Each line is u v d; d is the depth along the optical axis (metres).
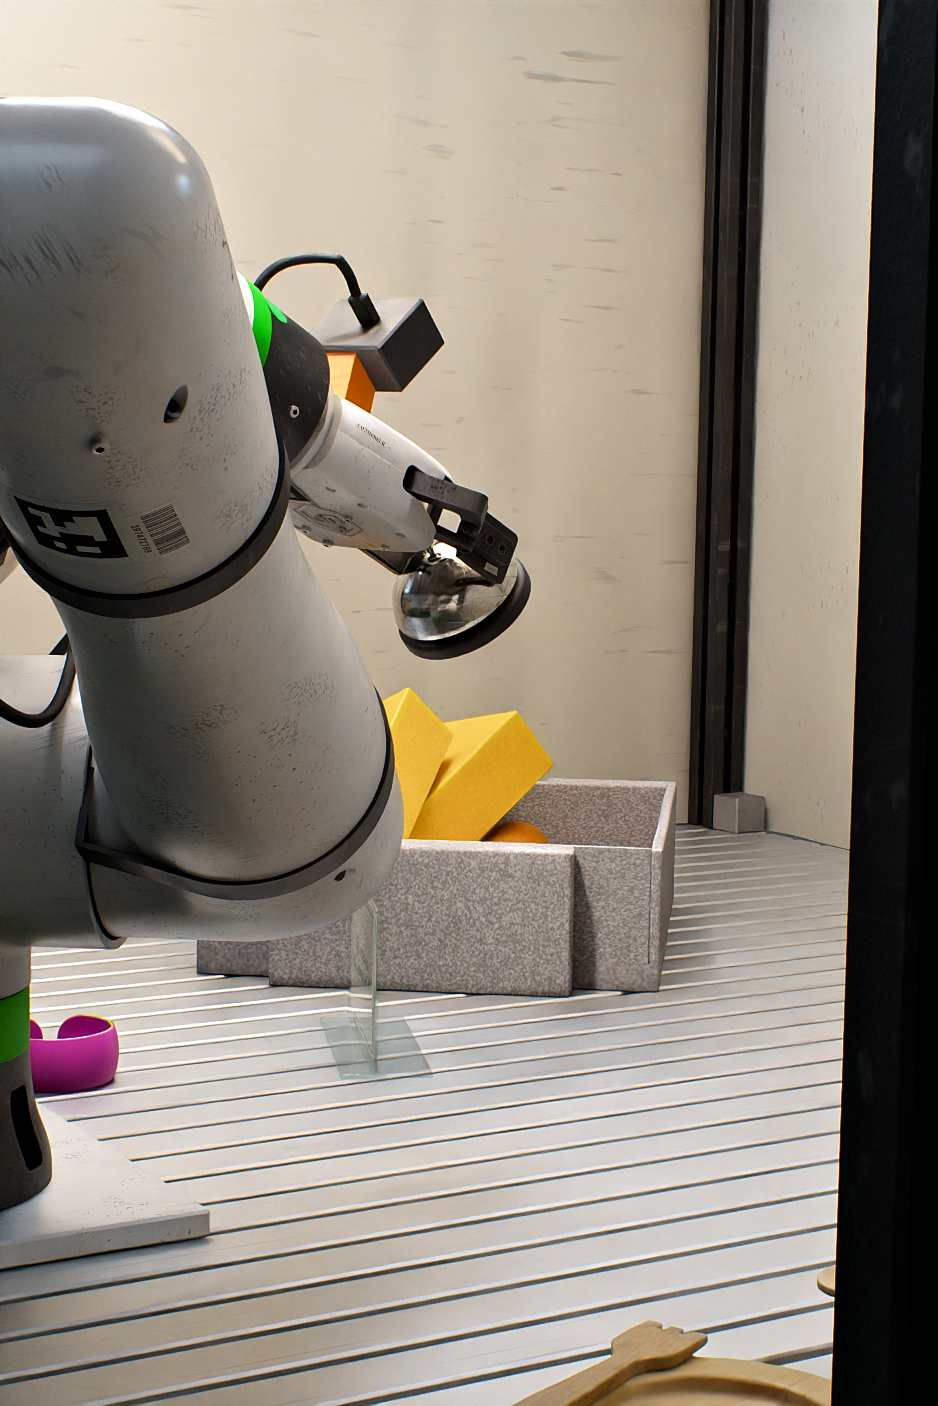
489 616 1.406
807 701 2.386
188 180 0.714
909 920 0.336
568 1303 1.037
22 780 1.060
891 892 0.339
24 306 0.703
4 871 1.067
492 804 1.889
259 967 1.694
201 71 2.134
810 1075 1.442
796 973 1.747
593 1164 1.247
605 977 1.668
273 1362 0.962
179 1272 1.075
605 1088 1.403
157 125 0.721
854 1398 0.350
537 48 2.313
